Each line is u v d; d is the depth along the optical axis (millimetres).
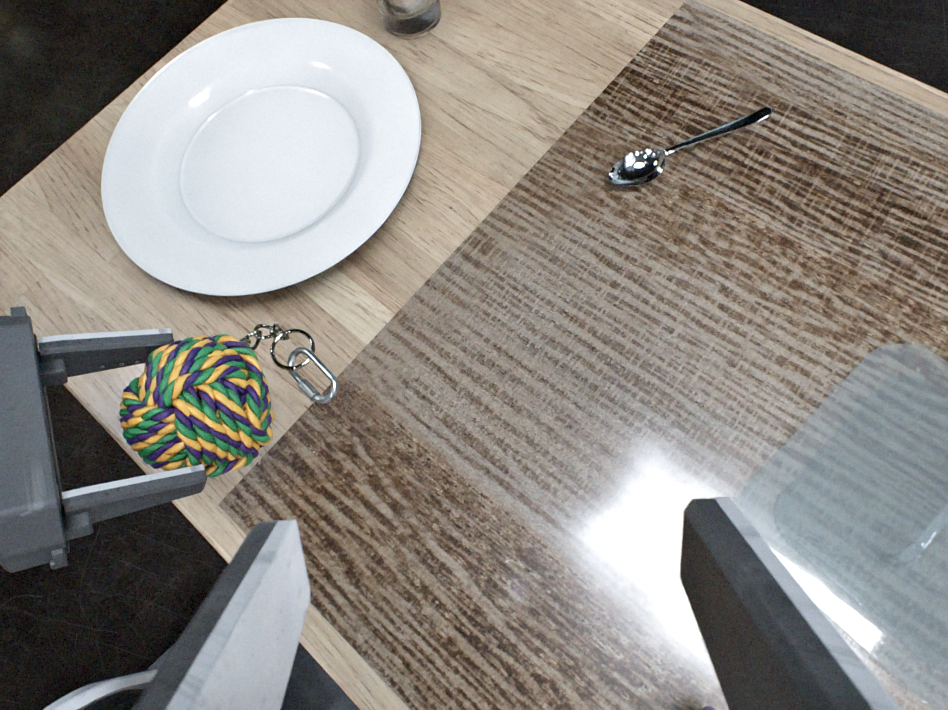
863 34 1470
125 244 500
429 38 568
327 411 456
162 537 1264
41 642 1223
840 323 431
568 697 374
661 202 481
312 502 434
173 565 1242
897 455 398
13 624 1242
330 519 428
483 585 401
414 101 514
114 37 1779
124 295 513
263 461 448
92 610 1232
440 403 447
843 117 486
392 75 527
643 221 477
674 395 428
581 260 472
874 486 393
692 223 471
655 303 453
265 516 434
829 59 507
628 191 487
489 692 380
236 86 561
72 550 1278
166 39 1752
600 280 464
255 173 532
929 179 460
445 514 420
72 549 1279
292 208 515
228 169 537
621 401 431
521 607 394
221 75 558
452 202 505
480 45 558
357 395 457
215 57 562
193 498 446
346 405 455
